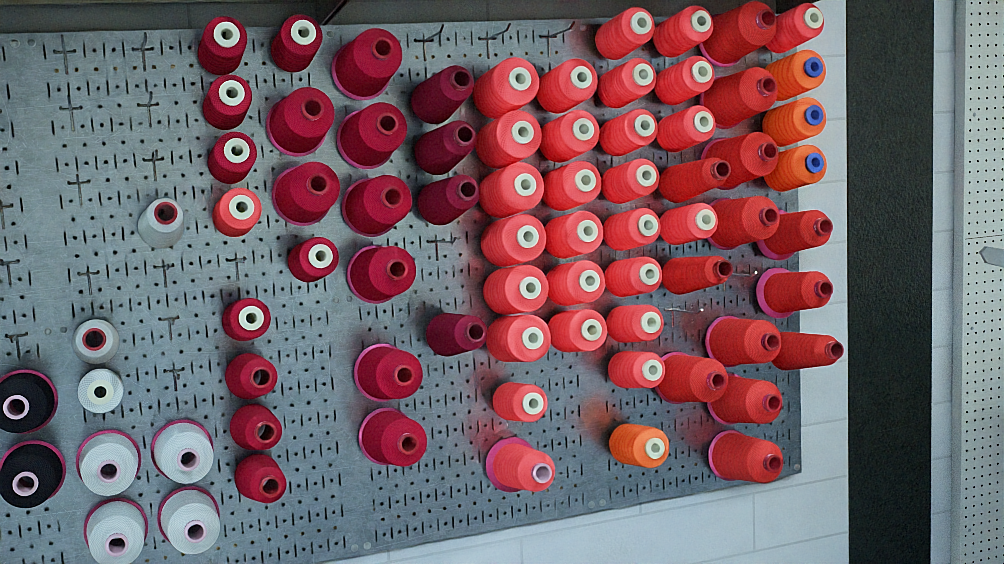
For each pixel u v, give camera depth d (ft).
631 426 6.056
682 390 5.992
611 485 6.258
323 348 5.601
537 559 6.235
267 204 5.419
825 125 6.526
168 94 5.202
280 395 5.556
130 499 5.370
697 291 6.292
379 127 5.067
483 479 5.987
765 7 5.764
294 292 5.517
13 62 4.963
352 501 5.752
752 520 6.701
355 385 5.681
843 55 6.516
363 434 5.656
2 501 5.174
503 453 5.869
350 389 5.675
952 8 6.735
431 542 6.006
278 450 5.587
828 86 6.498
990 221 6.920
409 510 5.865
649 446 5.851
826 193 6.588
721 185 6.164
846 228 6.672
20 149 5.016
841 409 6.818
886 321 6.846
